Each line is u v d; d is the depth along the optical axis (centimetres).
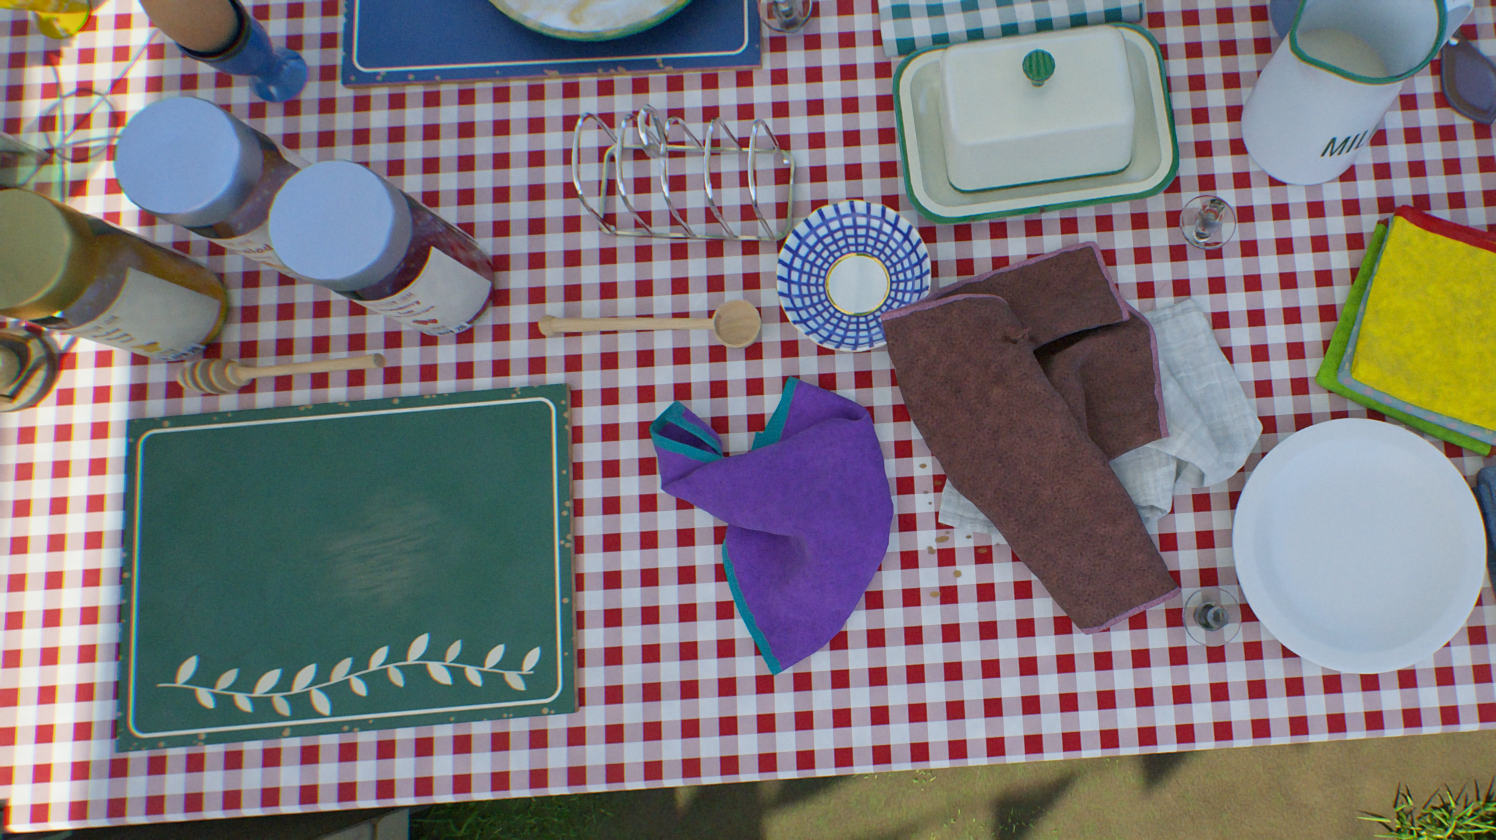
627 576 55.7
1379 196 58.6
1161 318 57.4
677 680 54.9
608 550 55.9
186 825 115.6
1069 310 55.7
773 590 54.8
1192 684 54.9
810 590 53.5
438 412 56.5
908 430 56.8
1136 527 54.0
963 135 52.9
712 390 57.1
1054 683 54.9
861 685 54.9
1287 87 51.6
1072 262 57.6
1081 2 59.0
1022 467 53.5
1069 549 53.9
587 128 59.3
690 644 55.2
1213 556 55.8
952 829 125.3
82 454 56.7
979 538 56.0
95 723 54.7
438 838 125.2
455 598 55.1
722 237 57.7
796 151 59.1
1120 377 55.9
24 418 57.0
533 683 54.4
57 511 56.3
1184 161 59.0
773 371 57.3
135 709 54.3
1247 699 54.7
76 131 59.3
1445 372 54.7
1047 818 125.4
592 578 55.7
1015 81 53.1
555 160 59.0
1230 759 126.4
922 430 55.4
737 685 54.9
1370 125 52.5
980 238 58.3
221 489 55.9
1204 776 126.1
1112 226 58.4
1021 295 57.4
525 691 54.4
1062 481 53.1
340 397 57.1
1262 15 60.2
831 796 125.8
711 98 59.5
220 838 106.2
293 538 55.5
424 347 57.5
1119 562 54.4
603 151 59.1
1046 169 56.8
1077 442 52.4
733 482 53.8
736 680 54.9
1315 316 57.7
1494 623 55.3
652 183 58.8
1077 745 54.4
